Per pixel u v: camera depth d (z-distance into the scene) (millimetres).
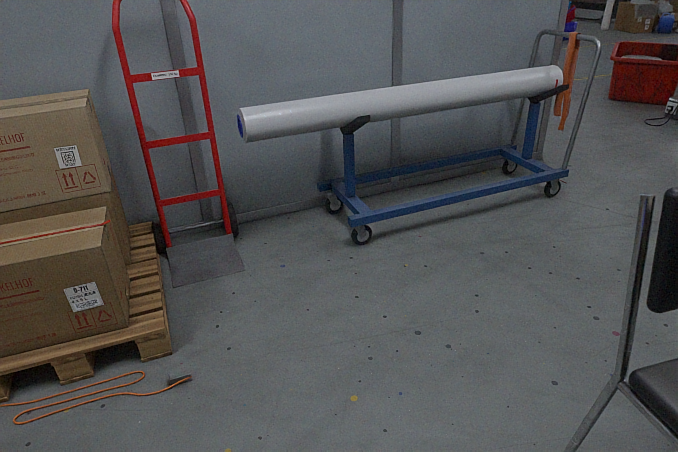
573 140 2366
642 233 789
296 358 1575
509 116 2756
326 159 2431
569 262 1994
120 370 1555
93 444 1313
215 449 1289
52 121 1562
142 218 2204
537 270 1954
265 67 2111
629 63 3877
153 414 1397
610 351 1545
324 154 2414
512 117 2768
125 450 1294
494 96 2241
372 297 1842
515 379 1461
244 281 1965
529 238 2172
